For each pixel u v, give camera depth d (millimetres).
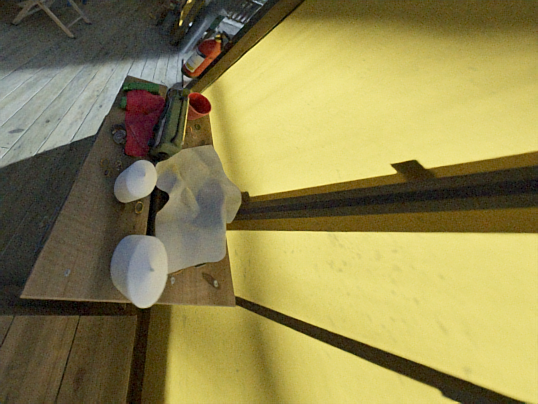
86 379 351
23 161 874
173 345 477
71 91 1293
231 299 331
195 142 581
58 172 888
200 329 431
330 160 351
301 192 372
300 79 491
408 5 349
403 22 344
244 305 368
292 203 376
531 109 205
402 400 195
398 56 329
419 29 320
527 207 184
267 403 283
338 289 271
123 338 400
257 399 295
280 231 373
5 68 1252
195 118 626
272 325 317
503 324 172
